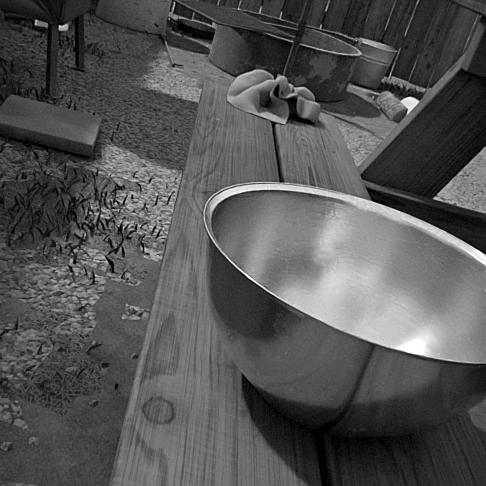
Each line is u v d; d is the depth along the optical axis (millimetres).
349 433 498
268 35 3647
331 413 468
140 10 4131
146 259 1667
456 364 433
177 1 3255
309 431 533
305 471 492
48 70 2526
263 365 471
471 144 1280
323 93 3833
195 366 567
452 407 465
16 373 1177
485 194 3080
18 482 977
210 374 563
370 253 656
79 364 1247
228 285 476
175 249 744
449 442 572
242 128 1240
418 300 638
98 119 2350
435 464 541
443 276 627
